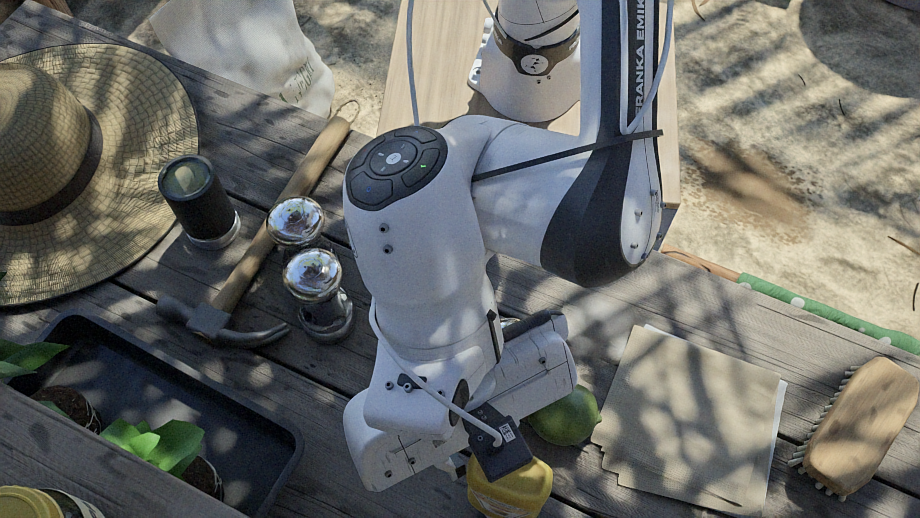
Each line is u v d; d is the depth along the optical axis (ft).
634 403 2.618
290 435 2.491
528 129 1.774
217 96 3.297
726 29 7.072
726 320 2.789
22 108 2.772
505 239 1.738
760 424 2.569
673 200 3.456
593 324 2.782
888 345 2.739
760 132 6.526
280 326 2.705
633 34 1.535
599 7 1.529
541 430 2.474
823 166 6.356
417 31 3.950
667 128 3.646
